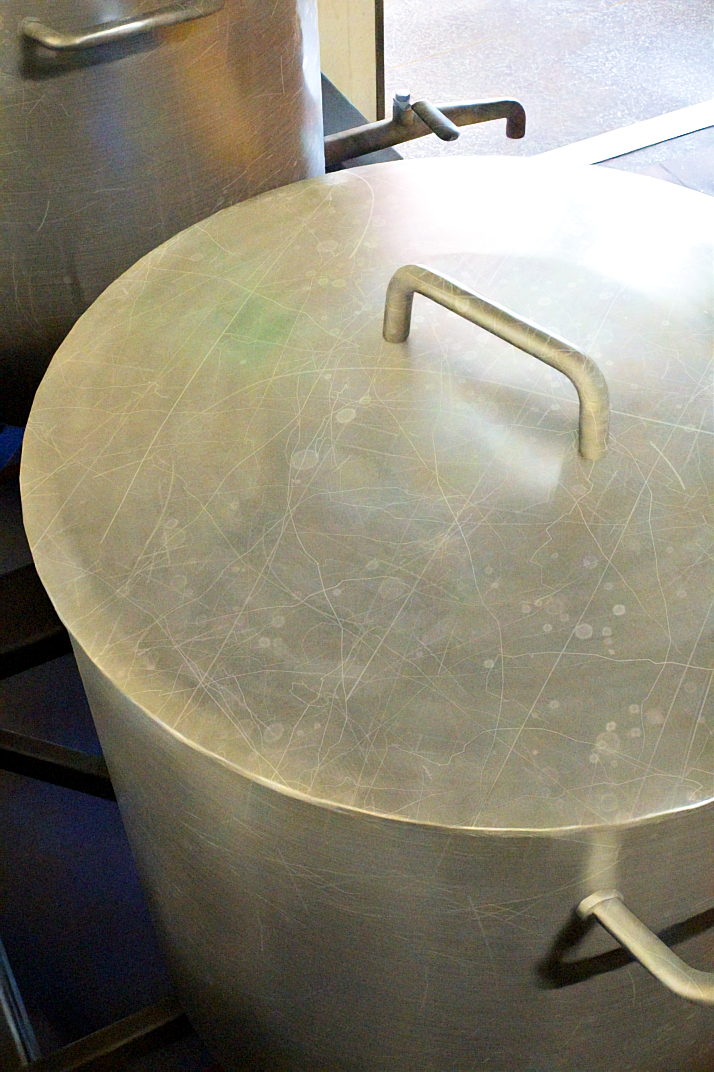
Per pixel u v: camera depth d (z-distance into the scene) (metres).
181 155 0.920
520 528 0.487
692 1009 0.579
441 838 0.438
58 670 1.292
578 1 2.446
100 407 0.548
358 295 0.579
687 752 0.434
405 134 1.233
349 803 0.429
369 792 0.430
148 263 0.617
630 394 0.532
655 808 0.424
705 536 0.485
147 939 1.108
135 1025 0.755
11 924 1.120
